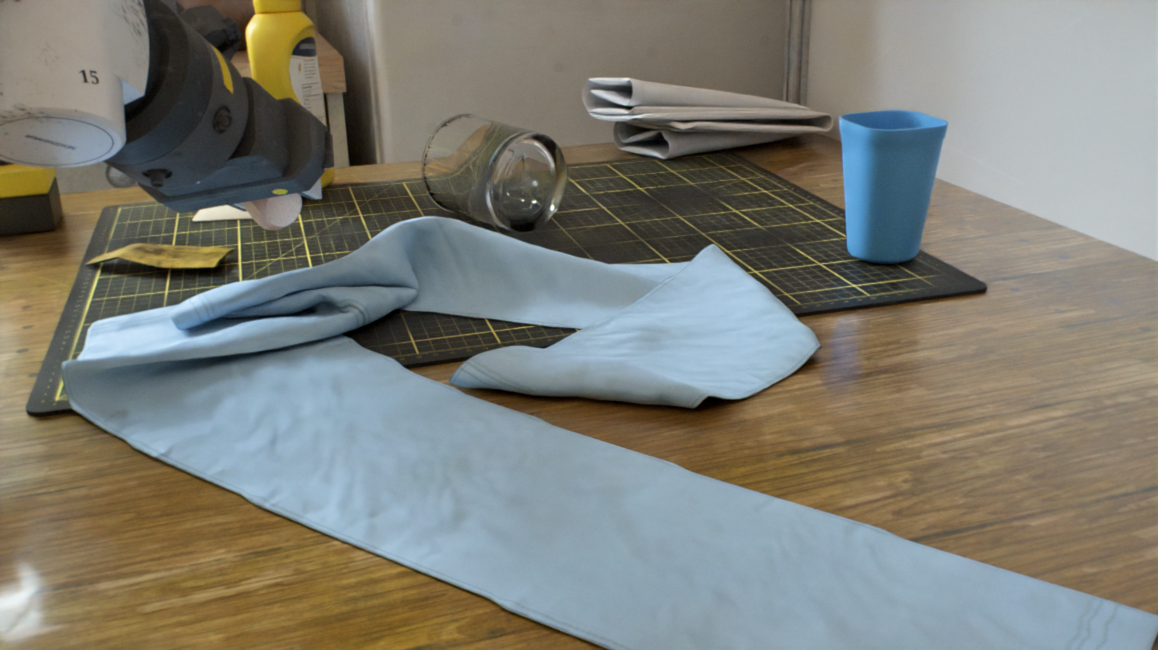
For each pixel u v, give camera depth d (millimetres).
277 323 687
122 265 852
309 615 442
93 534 501
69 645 428
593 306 738
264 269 835
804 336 666
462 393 628
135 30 560
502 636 427
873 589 446
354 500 520
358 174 1117
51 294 803
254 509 518
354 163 1615
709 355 667
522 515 504
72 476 552
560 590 450
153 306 766
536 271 757
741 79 1432
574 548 478
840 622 427
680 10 1376
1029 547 475
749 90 1440
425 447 567
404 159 1330
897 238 798
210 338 668
